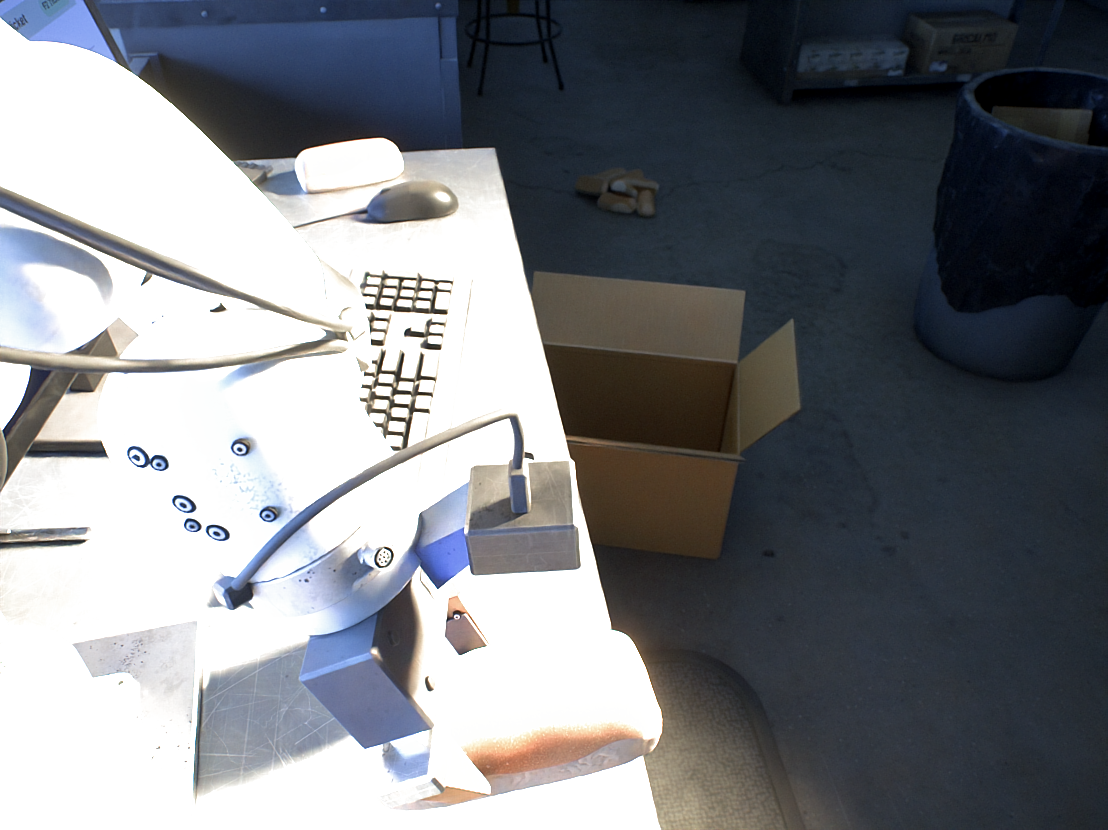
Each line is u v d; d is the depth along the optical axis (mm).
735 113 3979
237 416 280
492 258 1043
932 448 2290
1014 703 1730
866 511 2118
